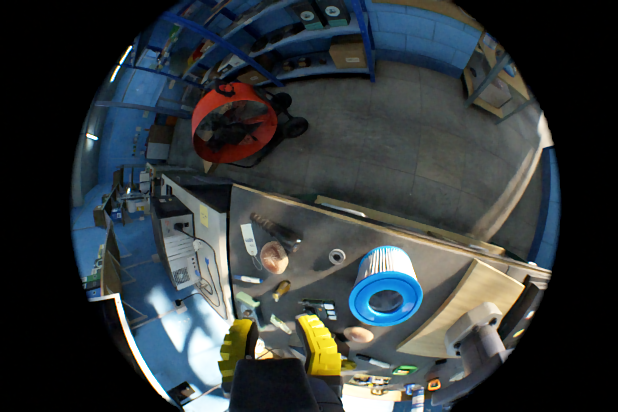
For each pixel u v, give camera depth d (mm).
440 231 635
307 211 298
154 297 416
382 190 956
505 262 122
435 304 200
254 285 398
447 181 752
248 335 73
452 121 660
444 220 782
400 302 167
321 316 294
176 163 2593
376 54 733
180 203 542
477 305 134
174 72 993
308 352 61
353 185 1034
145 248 715
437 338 172
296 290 332
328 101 1031
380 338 252
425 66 620
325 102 1042
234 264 428
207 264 477
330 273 291
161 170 1171
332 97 1013
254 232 366
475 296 142
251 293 413
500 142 453
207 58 779
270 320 396
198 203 465
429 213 829
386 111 869
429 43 369
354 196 1038
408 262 195
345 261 276
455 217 741
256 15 282
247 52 711
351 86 938
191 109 1818
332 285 292
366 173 988
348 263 274
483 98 378
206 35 320
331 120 1043
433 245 209
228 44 487
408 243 226
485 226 612
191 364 212
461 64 356
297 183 1208
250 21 321
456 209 734
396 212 929
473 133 588
